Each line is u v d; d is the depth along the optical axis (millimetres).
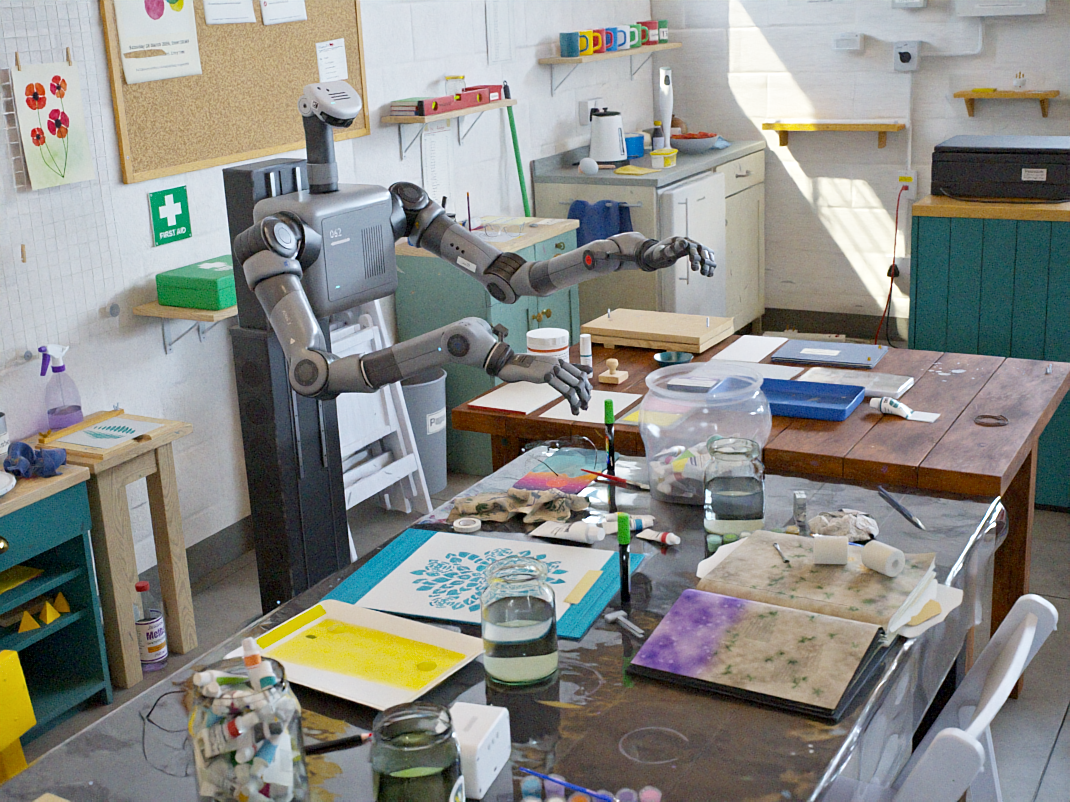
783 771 1672
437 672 1935
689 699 1846
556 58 5620
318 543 3276
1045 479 4354
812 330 6605
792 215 6498
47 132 3497
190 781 1711
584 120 6010
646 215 5504
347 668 1957
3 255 3451
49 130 3502
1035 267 4193
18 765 1901
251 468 3184
